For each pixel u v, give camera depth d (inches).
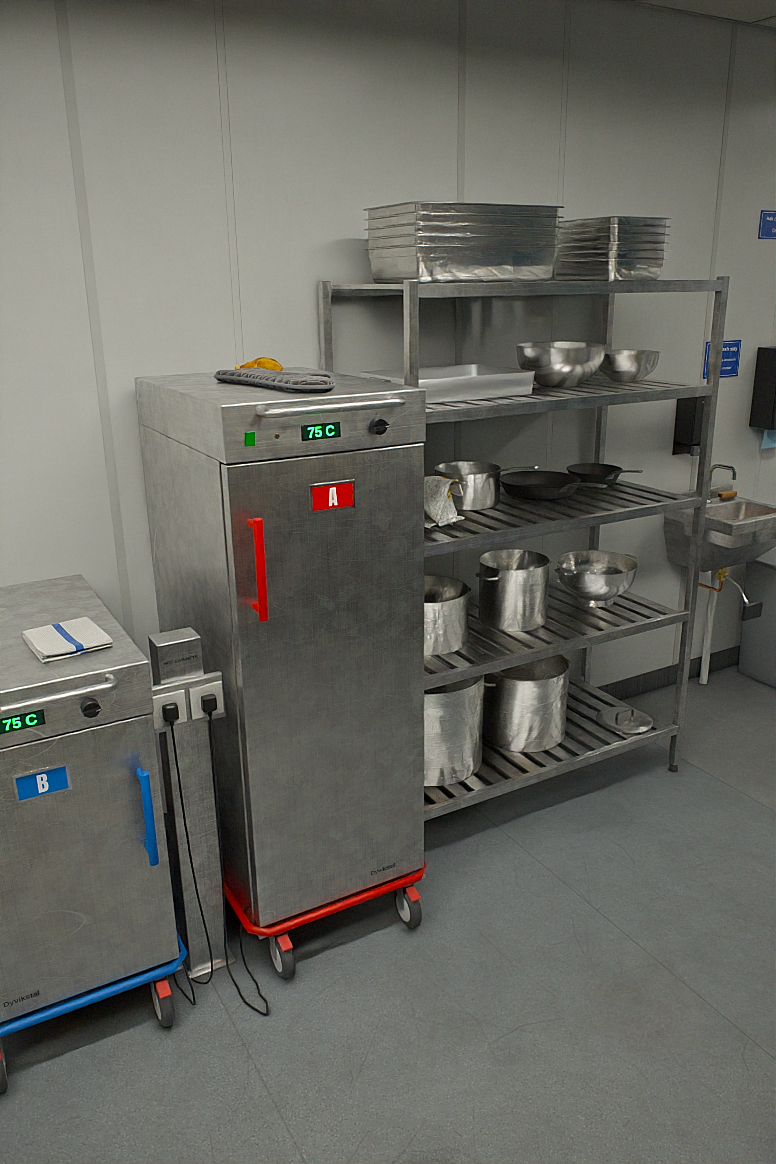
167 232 98.78
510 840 118.57
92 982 84.84
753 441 156.16
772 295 148.54
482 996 92.73
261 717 86.02
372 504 85.59
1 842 76.58
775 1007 90.62
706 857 114.41
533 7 112.94
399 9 104.60
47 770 76.77
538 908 105.64
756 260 144.50
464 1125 78.46
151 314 100.36
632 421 140.76
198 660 86.36
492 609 119.76
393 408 83.70
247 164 100.99
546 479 128.09
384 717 93.42
